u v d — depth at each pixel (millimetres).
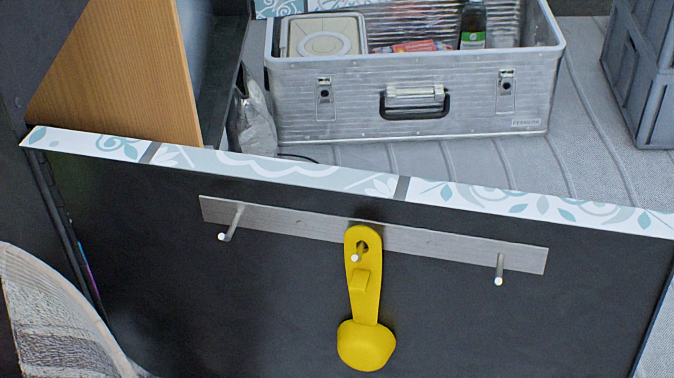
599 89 1983
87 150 437
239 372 585
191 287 527
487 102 1774
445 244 434
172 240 497
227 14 1298
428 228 431
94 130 931
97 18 826
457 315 476
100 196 485
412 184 405
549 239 414
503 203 392
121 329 587
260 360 567
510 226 415
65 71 874
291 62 1683
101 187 479
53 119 922
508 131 1834
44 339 486
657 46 1670
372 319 489
